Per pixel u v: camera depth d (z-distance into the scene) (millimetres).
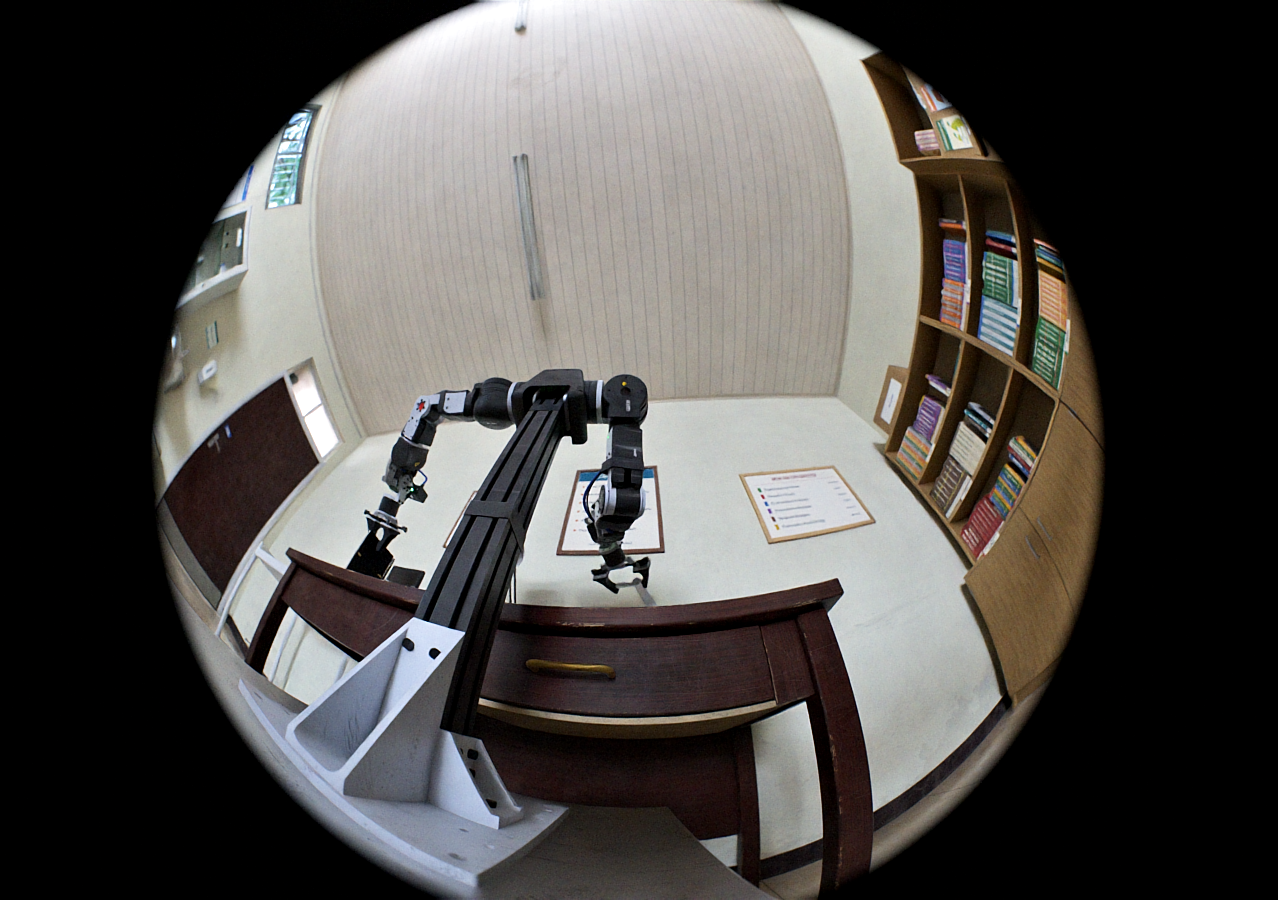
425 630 182
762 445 1757
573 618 341
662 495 1469
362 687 103
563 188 1475
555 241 1716
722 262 1786
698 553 1151
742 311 1990
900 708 410
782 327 2032
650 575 1088
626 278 1889
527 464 397
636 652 320
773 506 1304
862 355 1815
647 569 721
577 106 1028
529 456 413
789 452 1667
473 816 66
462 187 1363
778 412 2118
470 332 2084
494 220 1576
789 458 1617
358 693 96
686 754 492
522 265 1807
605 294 1958
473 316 2009
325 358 1860
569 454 1864
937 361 1021
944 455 1013
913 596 733
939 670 429
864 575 898
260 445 1089
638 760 491
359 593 382
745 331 2079
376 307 1840
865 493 1278
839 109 632
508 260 1776
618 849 68
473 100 818
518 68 655
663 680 285
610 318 2063
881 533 1042
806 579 959
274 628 241
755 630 322
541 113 1041
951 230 466
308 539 1237
